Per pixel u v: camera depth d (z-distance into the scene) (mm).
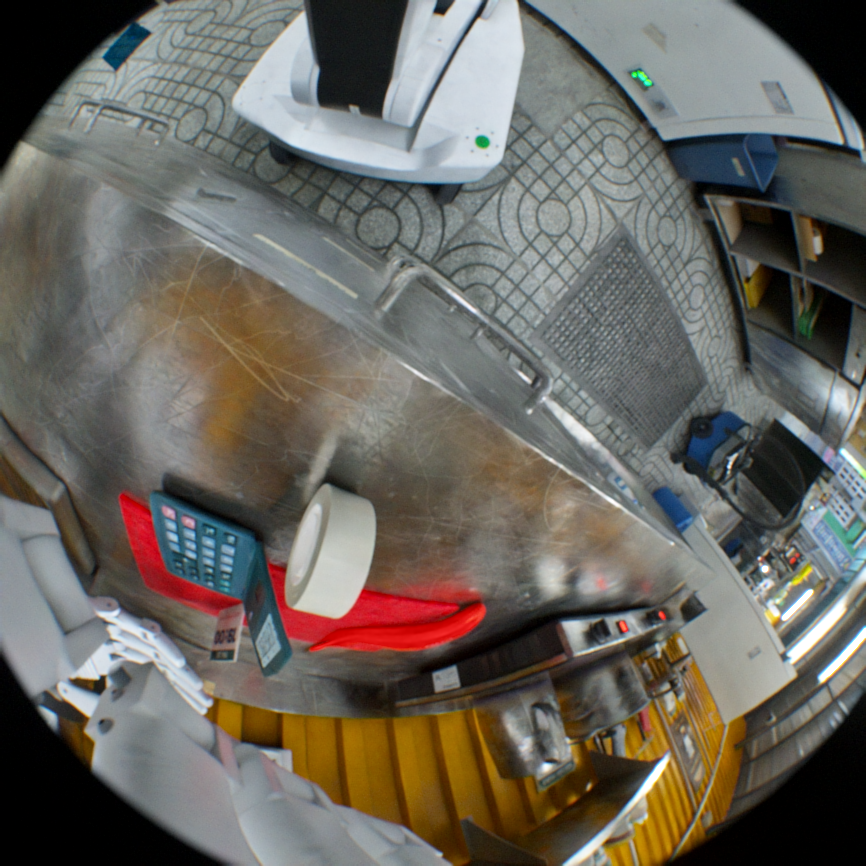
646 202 778
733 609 1097
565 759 197
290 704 320
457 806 252
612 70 423
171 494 117
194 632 250
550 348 1054
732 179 481
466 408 118
